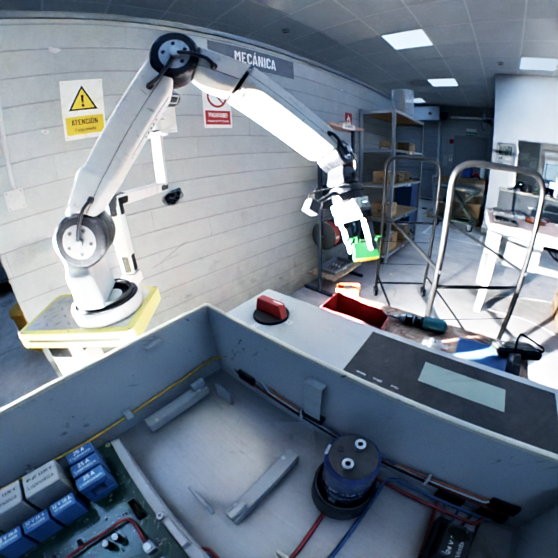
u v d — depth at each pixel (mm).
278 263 2270
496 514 152
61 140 912
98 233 345
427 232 4249
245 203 1840
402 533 172
